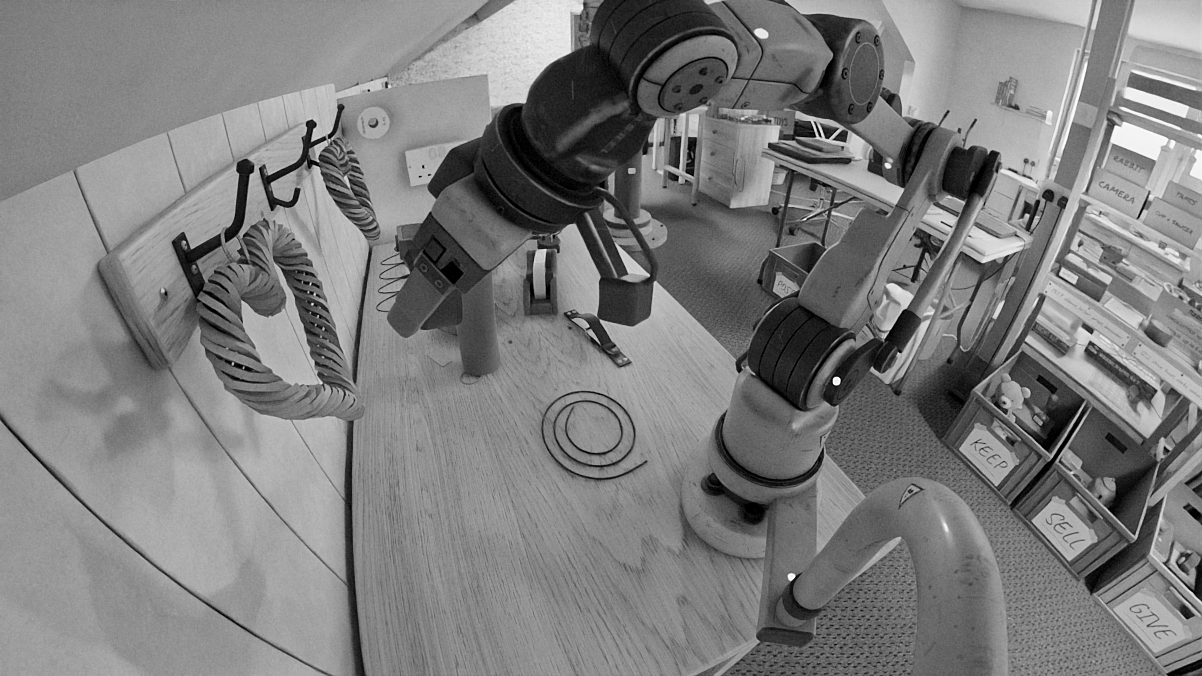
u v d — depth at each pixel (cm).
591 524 42.2
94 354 12.0
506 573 37.6
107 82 9.2
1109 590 69.5
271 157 35.2
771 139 312.4
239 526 21.3
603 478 46.7
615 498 44.8
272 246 24.2
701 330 69.6
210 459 20.4
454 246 16.8
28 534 6.5
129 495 12.4
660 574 37.6
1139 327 80.7
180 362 19.4
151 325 15.4
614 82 13.2
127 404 13.8
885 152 26.0
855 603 95.0
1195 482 75.9
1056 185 111.0
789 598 24.0
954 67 299.4
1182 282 145.8
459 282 17.9
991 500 114.0
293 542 28.0
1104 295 98.1
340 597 32.6
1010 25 228.8
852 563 18.9
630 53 11.7
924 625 8.2
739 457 35.3
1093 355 139.1
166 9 9.3
